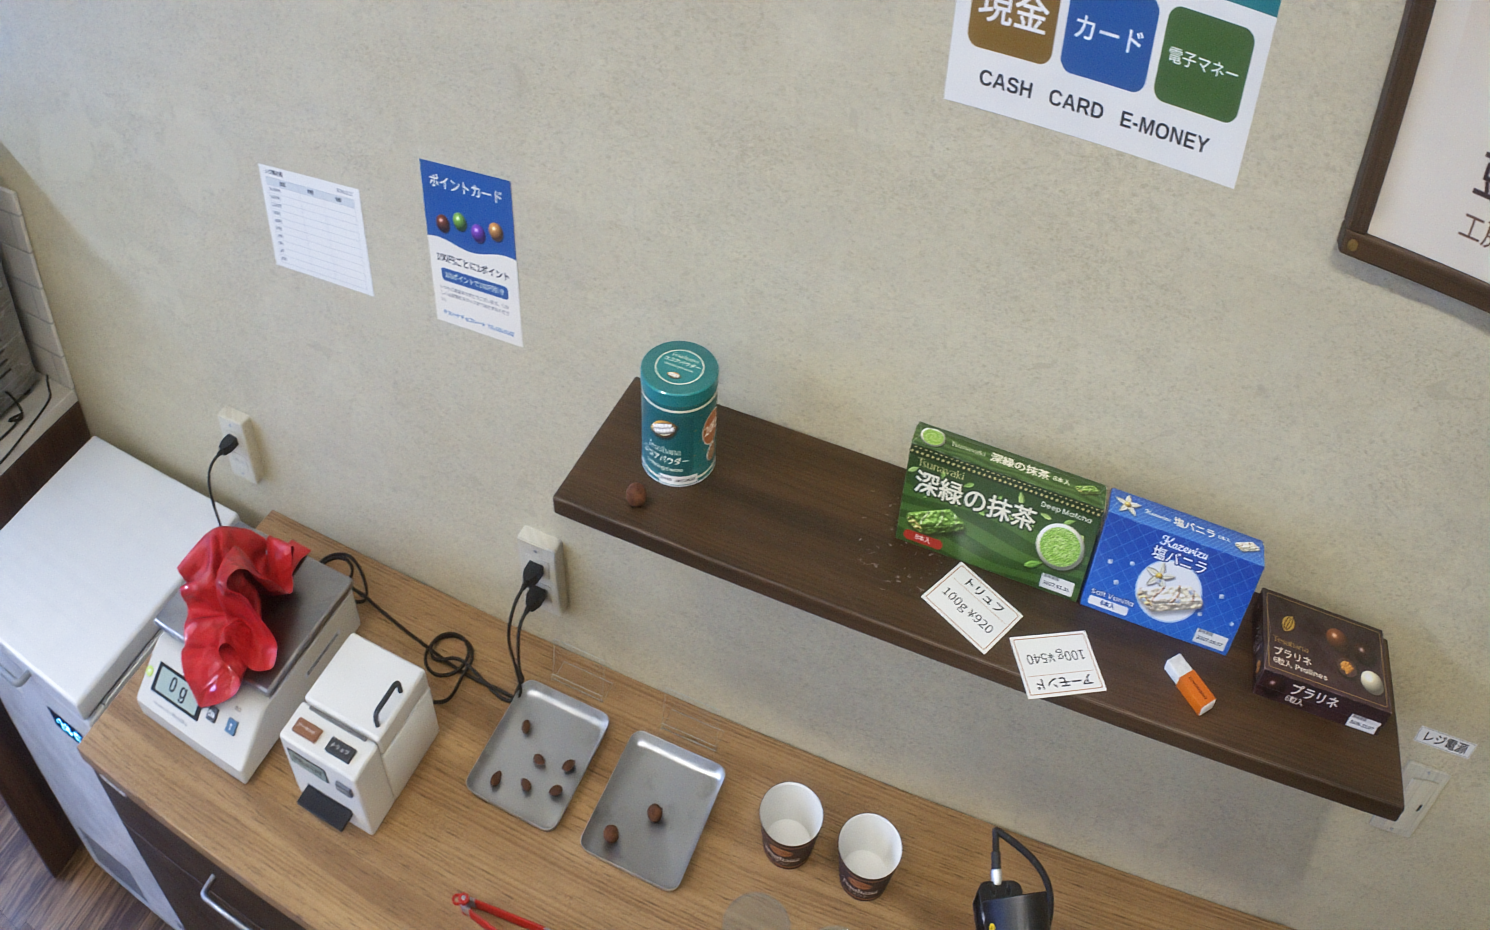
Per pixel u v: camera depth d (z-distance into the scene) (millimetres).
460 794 1445
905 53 947
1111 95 887
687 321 1215
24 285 1817
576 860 1389
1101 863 1427
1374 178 797
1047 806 1406
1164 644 1029
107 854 1976
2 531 1707
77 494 1797
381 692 1400
